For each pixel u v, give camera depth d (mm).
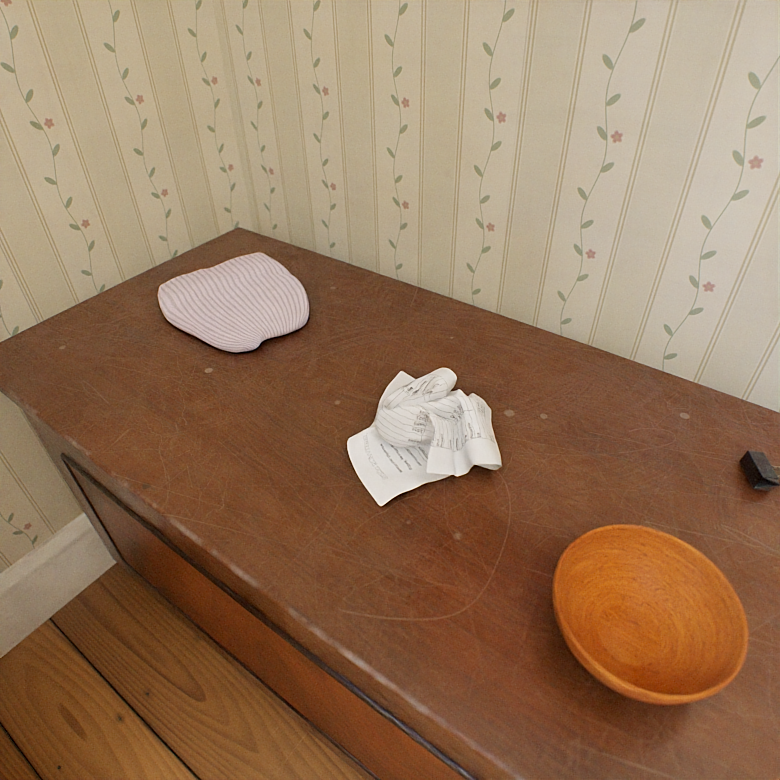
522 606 399
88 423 558
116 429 551
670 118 515
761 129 476
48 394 595
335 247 889
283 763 749
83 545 923
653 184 557
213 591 585
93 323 703
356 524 458
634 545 393
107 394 593
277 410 568
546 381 596
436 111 657
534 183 633
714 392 577
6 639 860
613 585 394
